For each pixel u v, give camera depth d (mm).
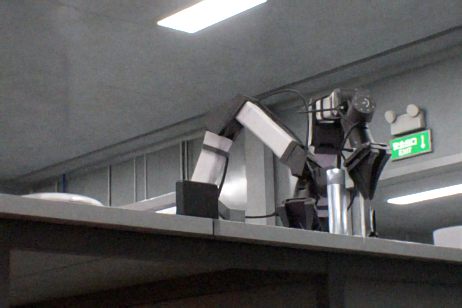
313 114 2917
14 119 8854
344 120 2664
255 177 8565
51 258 2263
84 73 7725
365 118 2603
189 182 2017
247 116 2846
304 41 7194
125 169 10142
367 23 6896
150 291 2717
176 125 9175
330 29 6983
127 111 8717
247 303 2535
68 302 2987
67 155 10117
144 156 9926
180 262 2042
